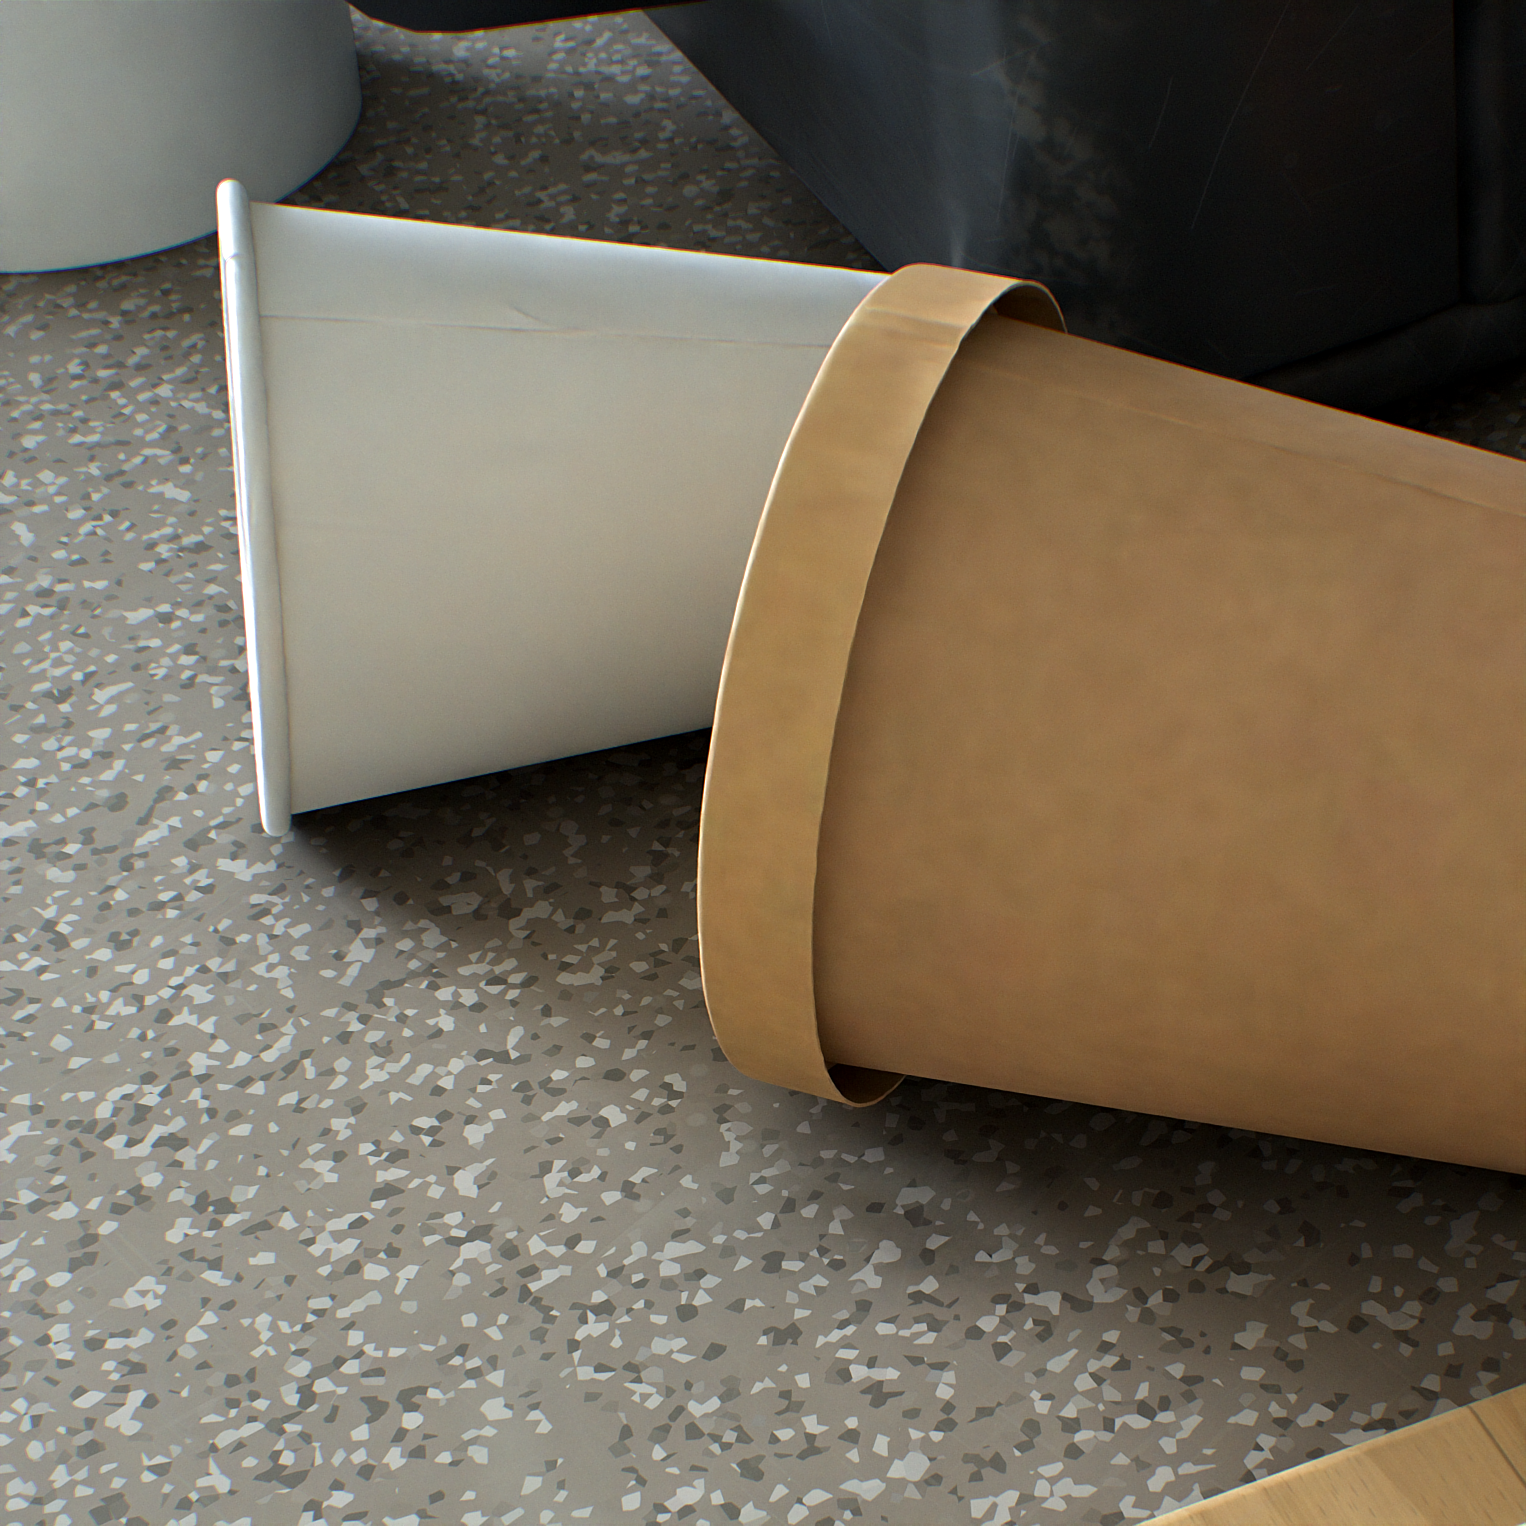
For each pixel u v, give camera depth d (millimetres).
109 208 671
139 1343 462
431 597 490
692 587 502
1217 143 525
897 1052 442
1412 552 410
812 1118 478
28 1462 448
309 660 489
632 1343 451
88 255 677
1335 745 403
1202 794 406
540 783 541
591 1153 478
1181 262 535
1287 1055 420
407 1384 450
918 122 547
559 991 504
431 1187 477
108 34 650
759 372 502
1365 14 522
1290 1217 454
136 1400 454
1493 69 539
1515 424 581
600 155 688
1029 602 410
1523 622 405
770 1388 442
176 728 563
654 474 496
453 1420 445
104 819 547
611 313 500
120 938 525
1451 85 535
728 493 499
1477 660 403
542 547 493
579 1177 475
